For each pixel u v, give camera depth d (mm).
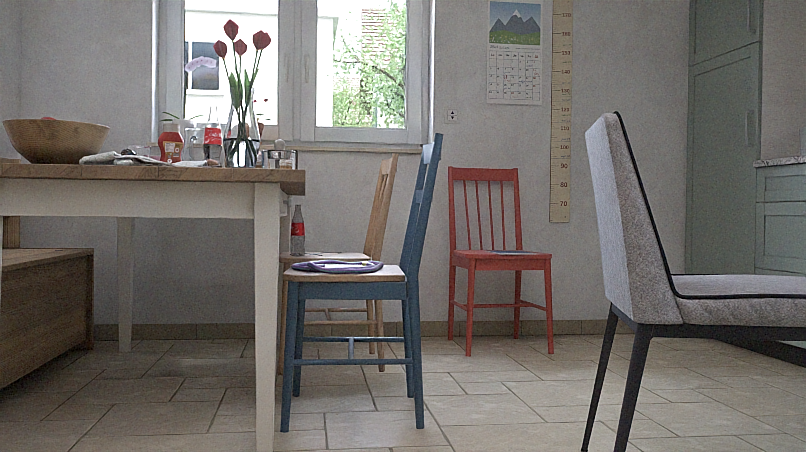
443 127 3628
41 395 2399
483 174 3614
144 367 2840
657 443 1974
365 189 3576
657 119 3794
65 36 3362
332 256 2856
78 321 3054
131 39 3404
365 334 3578
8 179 1750
